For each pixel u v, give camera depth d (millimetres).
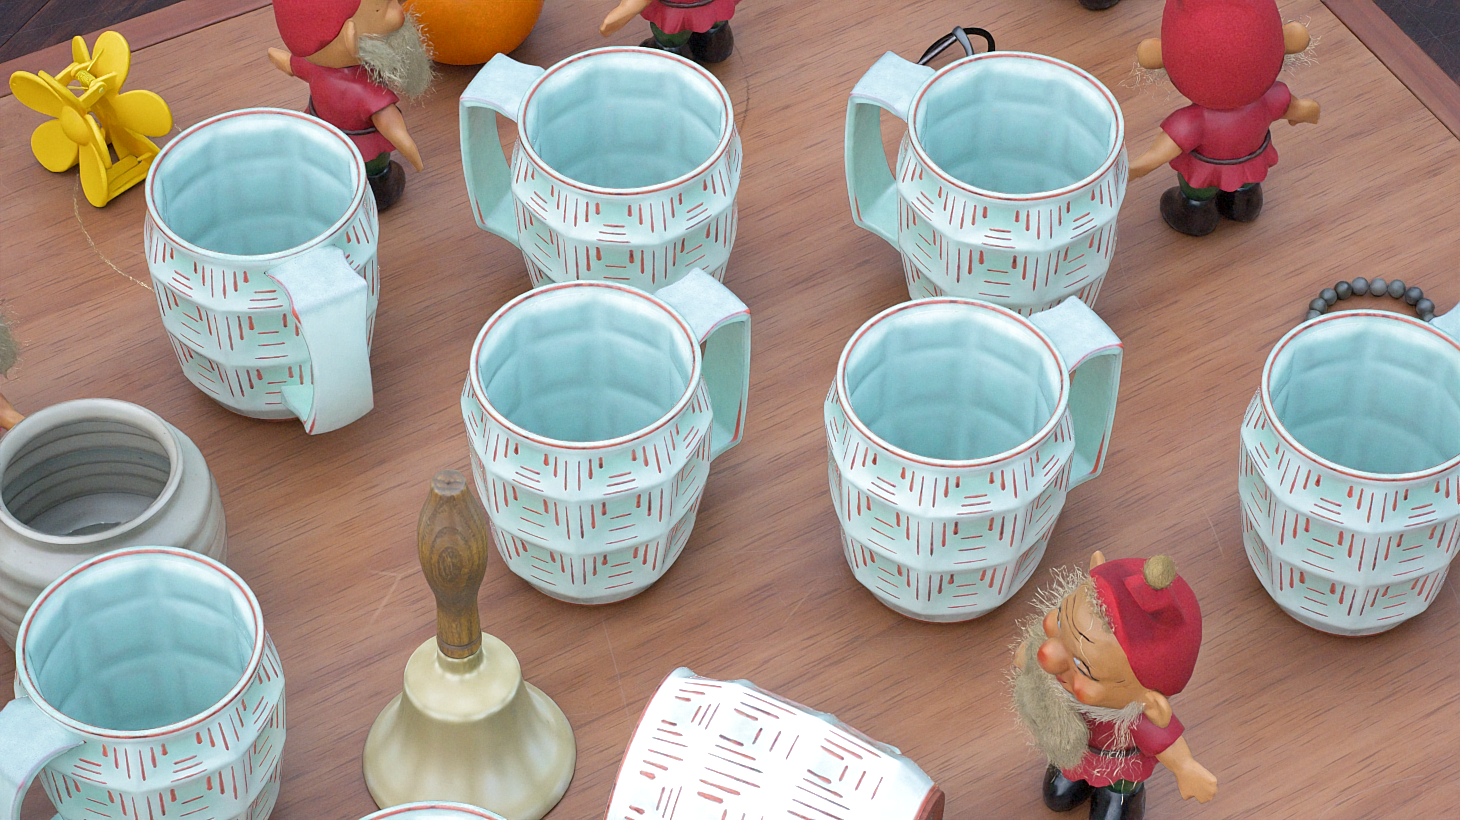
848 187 1583
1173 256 1619
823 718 1335
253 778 1351
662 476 1417
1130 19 1726
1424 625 1476
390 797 1408
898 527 1422
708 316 1448
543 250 1536
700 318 1448
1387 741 1436
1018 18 1727
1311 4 1734
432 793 1400
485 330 1438
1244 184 1614
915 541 1421
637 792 1317
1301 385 1460
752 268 1614
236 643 1380
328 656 1466
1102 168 1500
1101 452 1486
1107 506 1519
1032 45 1714
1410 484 1388
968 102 1558
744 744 1318
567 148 1571
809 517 1515
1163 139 1581
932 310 1450
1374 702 1449
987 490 1403
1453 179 1652
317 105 1600
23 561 1398
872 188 1595
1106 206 1513
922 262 1540
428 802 1282
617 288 1454
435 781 1398
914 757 1431
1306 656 1465
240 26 1724
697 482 1454
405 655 1466
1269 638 1471
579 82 1551
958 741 1436
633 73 1555
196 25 1723
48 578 1396
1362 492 1392
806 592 1488
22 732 1308
